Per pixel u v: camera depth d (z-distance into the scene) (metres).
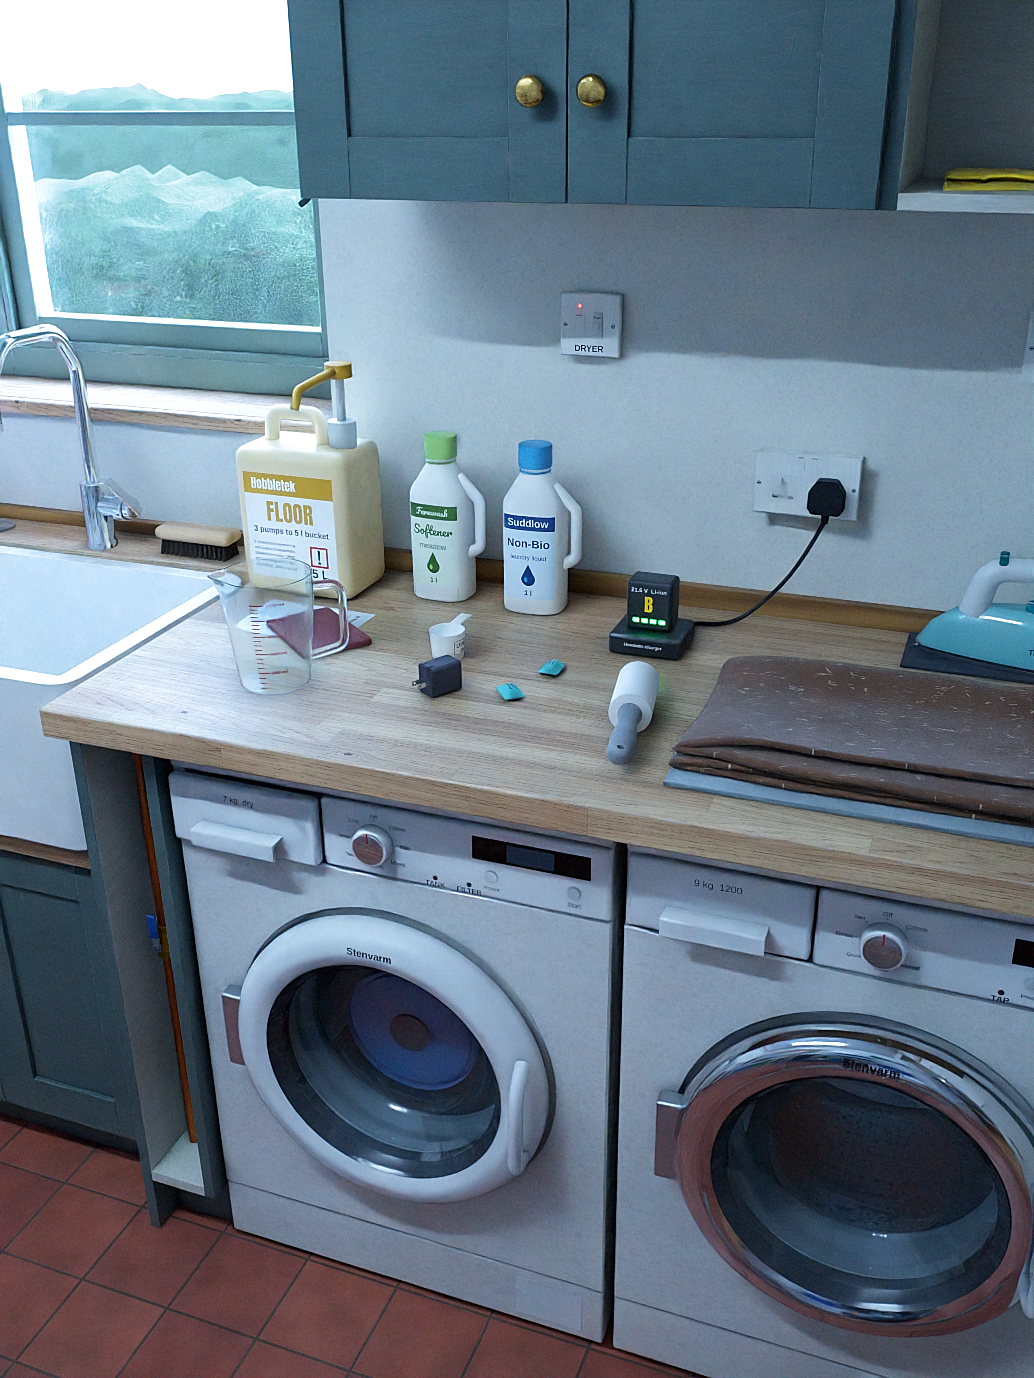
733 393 1.841
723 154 1.438
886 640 1.836
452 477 1.919
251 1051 1.799
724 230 1.759
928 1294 1.572
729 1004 1.544
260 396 2.267
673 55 1.424
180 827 1.724
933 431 1.766
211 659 1.794
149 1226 2.075
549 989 1.632
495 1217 1.827
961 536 1.807
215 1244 2.041
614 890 1.550
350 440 1.933
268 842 1.653
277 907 1.741
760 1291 1.706
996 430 1.737
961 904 1.310
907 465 1.795
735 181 1.445
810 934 1.465
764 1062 1.503
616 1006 1.644
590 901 1.552
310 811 1.635
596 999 1.612
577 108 1.473
